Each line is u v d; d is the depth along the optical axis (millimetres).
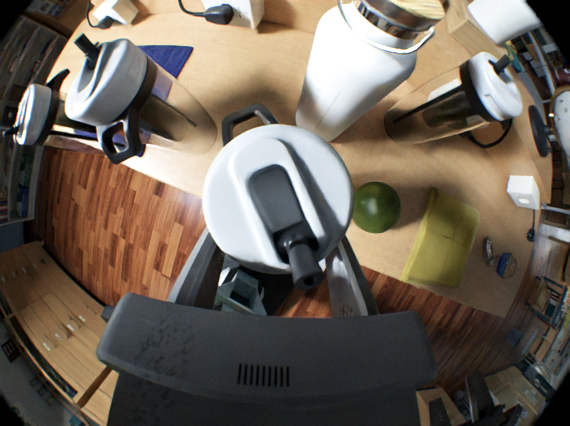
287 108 294
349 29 83
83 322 866
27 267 746
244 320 51
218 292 595
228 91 290
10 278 512
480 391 77
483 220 317
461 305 1225
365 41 80
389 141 300
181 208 1119
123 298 51
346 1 165
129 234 1141
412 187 310
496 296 348
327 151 83
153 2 206
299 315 1206
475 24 88
